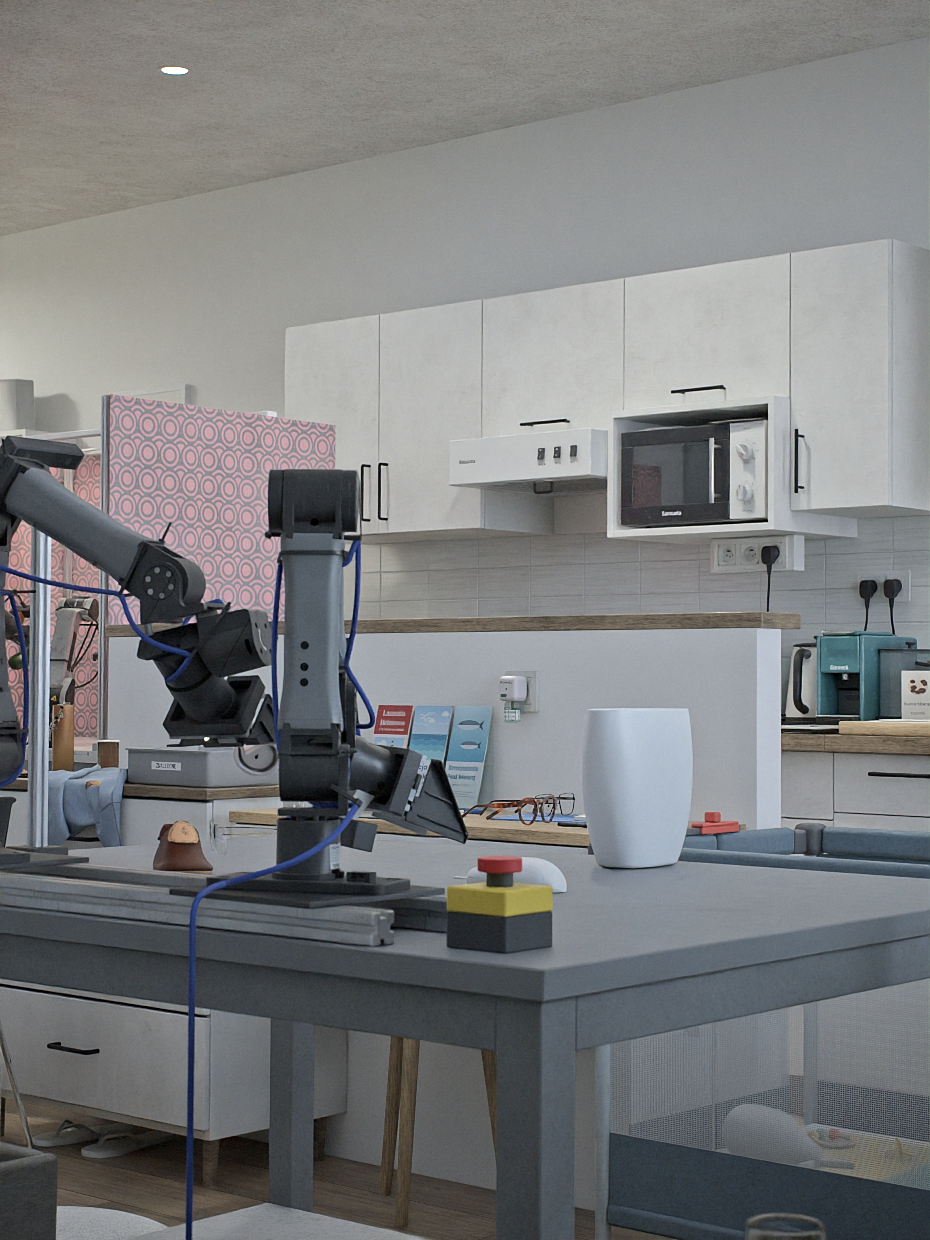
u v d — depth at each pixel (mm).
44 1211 3132
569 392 5892
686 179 6060
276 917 1997
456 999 1845
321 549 2095
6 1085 4735
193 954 1959
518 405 6010
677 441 5578
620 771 2696
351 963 1911
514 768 4343
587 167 6295
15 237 8081
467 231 6595
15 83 6060
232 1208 4188
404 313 6307
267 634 2345
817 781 5050
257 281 7206
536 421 5921
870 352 5276
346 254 6935
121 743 5147
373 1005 1906
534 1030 1789
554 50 5707
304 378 6574
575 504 6288
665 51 5712
